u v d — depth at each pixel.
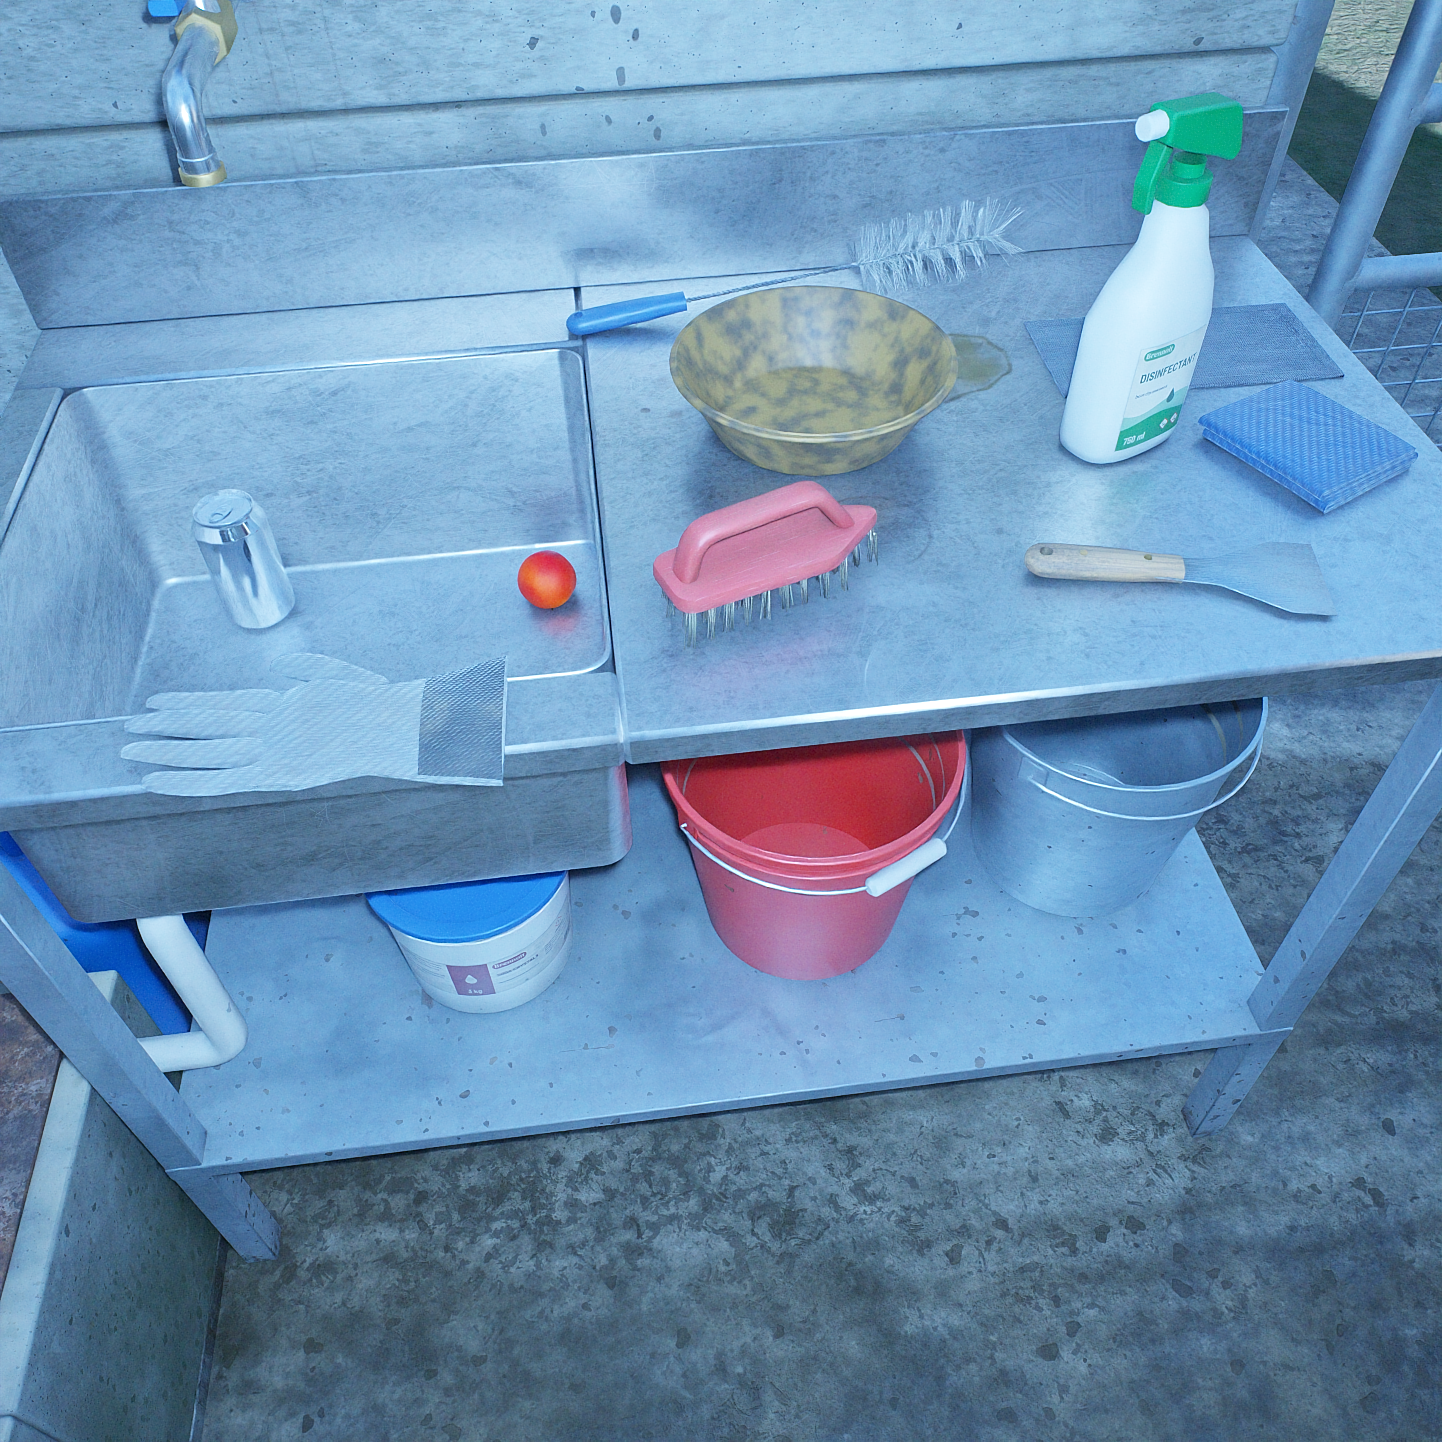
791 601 0.862
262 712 0.787
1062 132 1.115
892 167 1.119
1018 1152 1.451
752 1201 1.418
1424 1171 1.428
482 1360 1.309
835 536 0.843
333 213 1.087
